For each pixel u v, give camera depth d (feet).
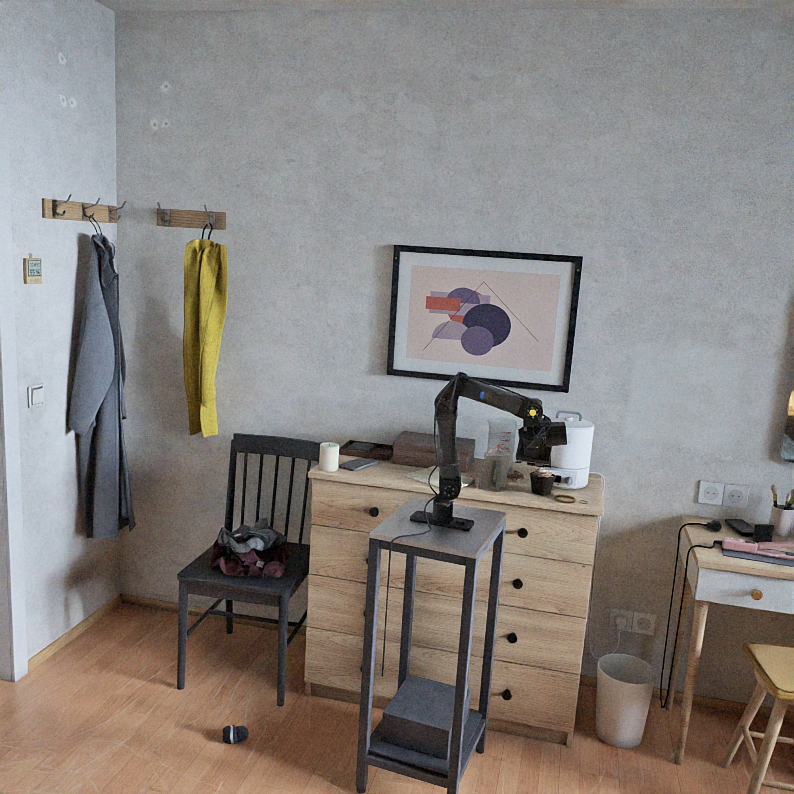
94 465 10.257
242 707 9.131
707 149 8.630
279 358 10.264
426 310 9.642
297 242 9.922
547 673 8.584
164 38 9.848
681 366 9.105
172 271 10.398
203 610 11.201
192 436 10.773
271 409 10.422
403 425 10.030
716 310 8.906
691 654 8.320
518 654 8.624
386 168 9.491
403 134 9.371
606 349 9.268
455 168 9.300
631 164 8.839
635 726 8.740
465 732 8.118
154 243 10.386
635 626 9.762
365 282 9.808
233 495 10.354
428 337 9.698
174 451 10.882
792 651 8.064
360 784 7.793
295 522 10.641
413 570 8.467
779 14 8.238
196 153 10.023
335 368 10.107
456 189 9.341
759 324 8.827
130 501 10.405
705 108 8.561
